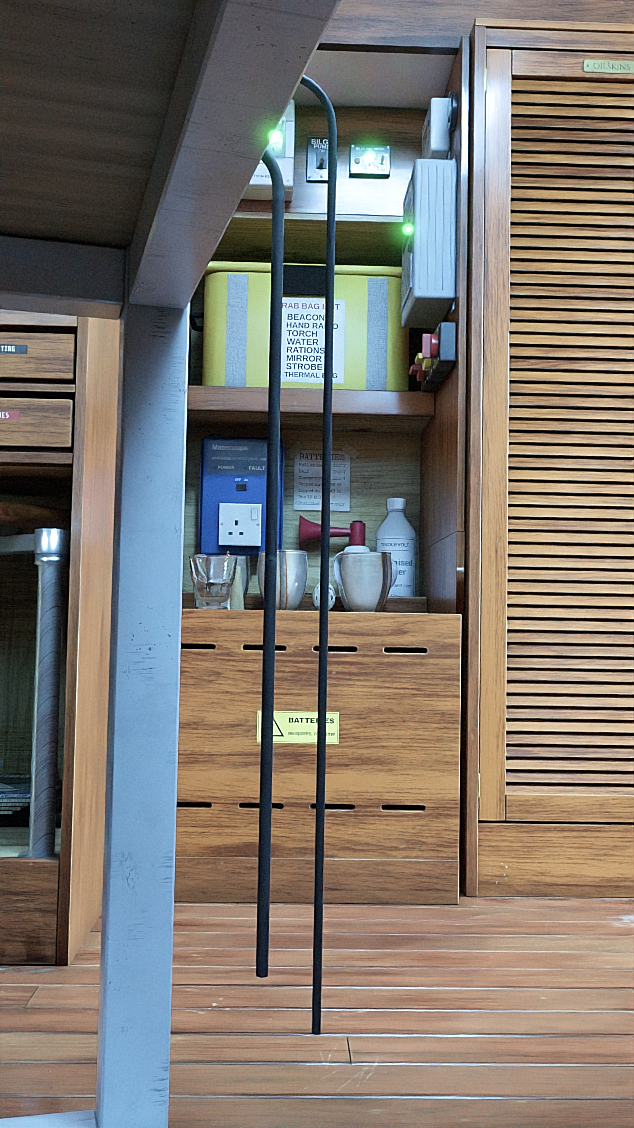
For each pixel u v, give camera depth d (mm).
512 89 1817
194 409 2055
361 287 2120
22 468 1424
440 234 1850
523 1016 1195
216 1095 980
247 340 2105
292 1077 1022
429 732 1693
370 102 2089
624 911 1656
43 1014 1174
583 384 1798
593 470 1790
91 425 1424
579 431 1787
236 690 1687
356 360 2111
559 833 1743
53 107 473
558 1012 1210
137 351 638
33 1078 1009
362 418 2142
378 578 1806
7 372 1383
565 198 1809
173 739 631
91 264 635
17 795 1652
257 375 2102
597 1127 930
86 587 1412
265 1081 1012
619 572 1780
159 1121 618
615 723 1764
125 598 628
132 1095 614
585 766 1755
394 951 1428
